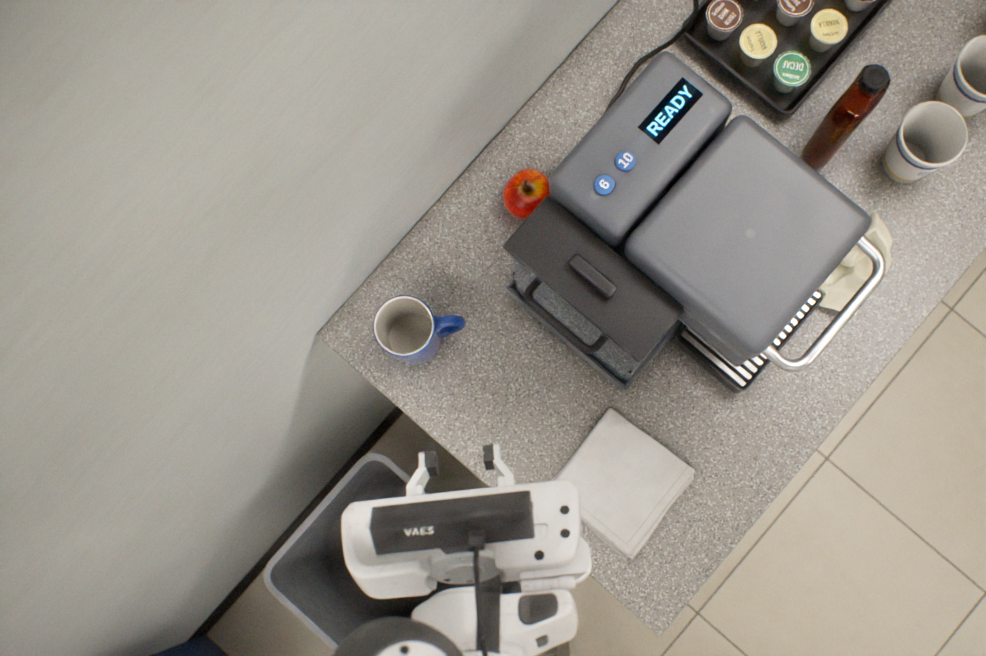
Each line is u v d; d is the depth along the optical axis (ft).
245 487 5.286
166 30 2.142
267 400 4.539
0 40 1.788
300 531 5.445
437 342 4.266
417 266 4.446
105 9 1.948
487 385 4.377
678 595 4.257
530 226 3.547
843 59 4.544
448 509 2.457
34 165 2.101
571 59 4.557
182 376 3.542
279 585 5.484
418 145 3.835
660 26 4.572
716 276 3.390
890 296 4.407
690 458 4.328
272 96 2.694
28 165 2.086
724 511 4.299
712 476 4.318
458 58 3.554
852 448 7.299
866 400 7.341
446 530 2.444
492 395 4.371
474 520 2.429
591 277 3.471
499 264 4.443
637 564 4.275
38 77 1.930
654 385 4.369
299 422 5.252
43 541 3.567
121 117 2.226
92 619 4.715
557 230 3.544
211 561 5.826
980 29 4.555
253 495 5.543
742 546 7.220
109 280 2.676
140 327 3.014
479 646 2.381
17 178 2.086
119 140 2.279
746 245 3.403
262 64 2.543
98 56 2.026
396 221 4.251
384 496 6.524
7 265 2.267
